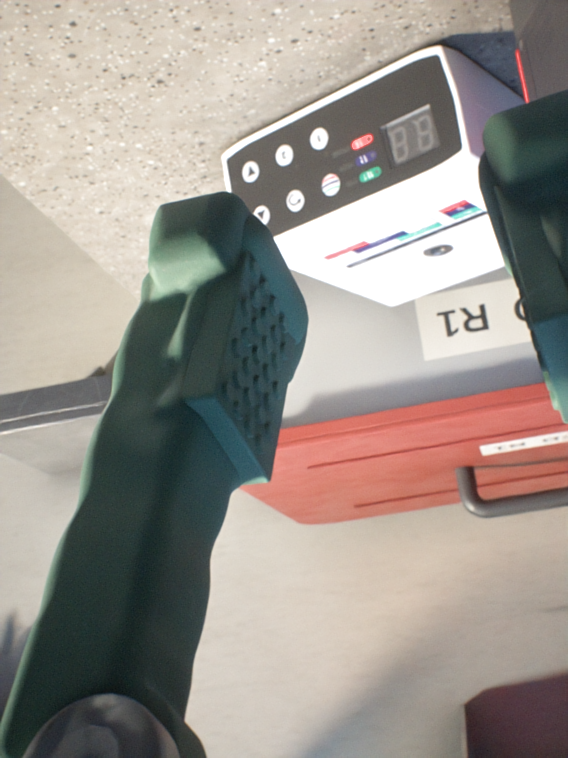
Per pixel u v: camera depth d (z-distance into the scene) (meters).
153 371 0.173
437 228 0.543
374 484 0.799
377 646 0.945
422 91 0.490
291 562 0.979
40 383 1.074
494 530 0.948
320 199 0.521
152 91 0.500
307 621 0.963
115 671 0.138
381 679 0.938
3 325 1.099
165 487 0.157
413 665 0.935
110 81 0.488
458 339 0.664
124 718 0.129
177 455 0.160
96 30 0.451
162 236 0.179
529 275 0.154
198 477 0.163
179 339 0.172
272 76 0.500
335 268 0.577
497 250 0.580
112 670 0.138
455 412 0.640
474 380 0.654
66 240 1.107
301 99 0.522
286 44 0.478
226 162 0.553
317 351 0.683
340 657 0.950
